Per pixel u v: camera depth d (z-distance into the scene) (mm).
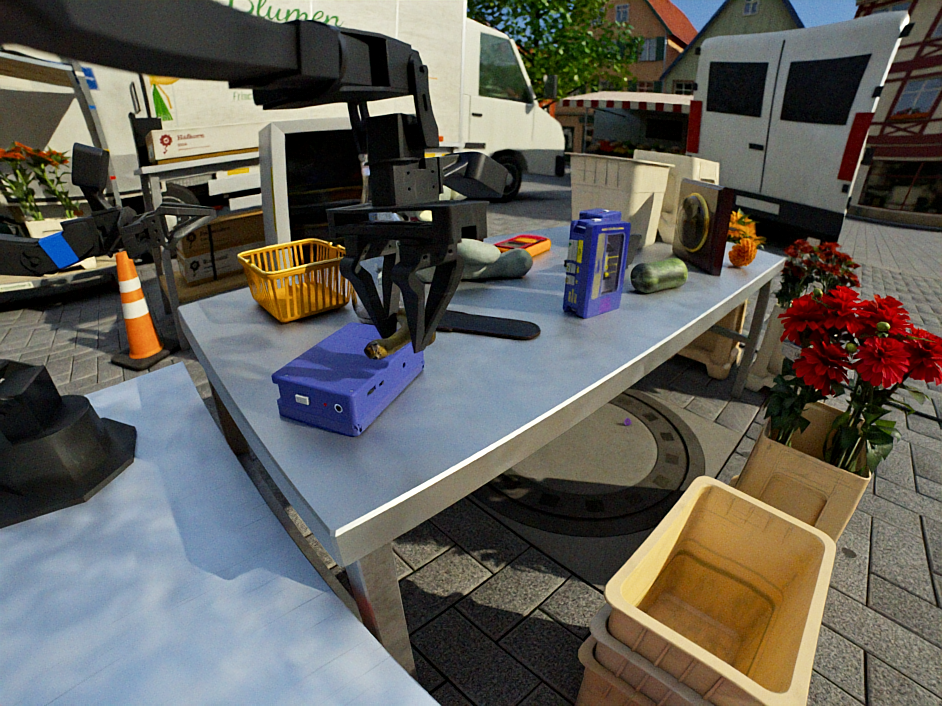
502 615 733
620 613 391
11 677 270
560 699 580
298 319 595
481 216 285
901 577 737
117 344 1687
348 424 359
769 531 477
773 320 1375
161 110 2643
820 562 398
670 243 1192
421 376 462
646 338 569
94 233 400
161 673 275
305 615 344
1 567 345
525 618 731
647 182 970
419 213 649
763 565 489
